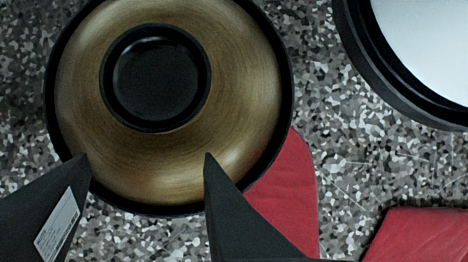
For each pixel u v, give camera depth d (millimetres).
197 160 147
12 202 90
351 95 237
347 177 234
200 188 155
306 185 230
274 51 170
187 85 143
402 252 226
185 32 136
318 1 240
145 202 161
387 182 235
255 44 156
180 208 170
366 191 234
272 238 78
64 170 110
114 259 226
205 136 145
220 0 159
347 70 238
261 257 72
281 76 171
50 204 100
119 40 135
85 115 146
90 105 144
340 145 235
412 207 227
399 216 223
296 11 239
